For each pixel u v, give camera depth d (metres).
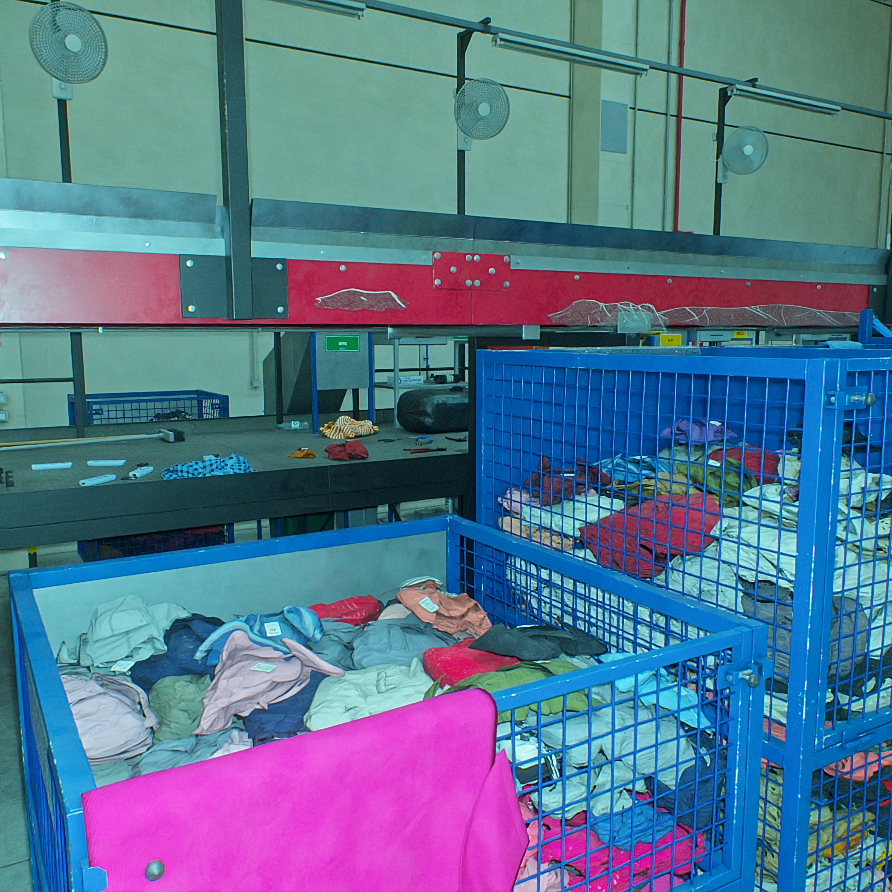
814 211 11.464
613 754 1.390
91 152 6.811
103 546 5.783
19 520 3.105
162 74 7.015
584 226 2.867
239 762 1.038
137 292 2.185
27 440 5.285
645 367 1.943
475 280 2.701
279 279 2.364
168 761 1.569
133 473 4.008
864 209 12.016
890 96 12.013
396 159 8.195
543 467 2.586
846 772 1.762
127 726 1.677
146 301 2.199
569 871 1.593
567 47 6.640
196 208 2.216
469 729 1.206
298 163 7.700
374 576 2.380
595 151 8.891
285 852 1.070
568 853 1.426
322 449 4.960
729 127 10.451
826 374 1.548
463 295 2.692
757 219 10.906
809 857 1.781
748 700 1.545
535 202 9.093
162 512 3.374
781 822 1.704
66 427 5.378
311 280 2.424
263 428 6.066
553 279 2.867
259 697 1.551
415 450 4.897
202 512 3.457
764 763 1.779
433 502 8.882
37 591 1.931
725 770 1.555
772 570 1.741
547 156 9.102
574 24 9.028
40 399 6.835
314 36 7.636
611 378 2.824
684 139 10.091
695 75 7.370
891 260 3.792
